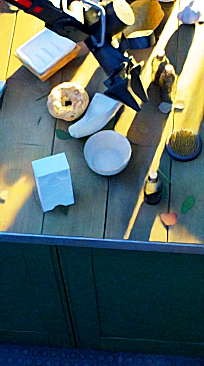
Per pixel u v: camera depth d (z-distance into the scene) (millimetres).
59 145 1782
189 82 1849
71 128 1782
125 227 1682
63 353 2482
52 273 1963
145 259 1850
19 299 2156
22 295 2127
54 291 2070
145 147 1772
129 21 1622
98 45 1647
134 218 1691
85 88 1851
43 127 1805
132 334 2333
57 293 2080
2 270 1984
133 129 1794
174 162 1751
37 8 1565
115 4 1607
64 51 1839
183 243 1662
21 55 1839
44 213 1715
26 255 1879
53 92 1812
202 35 1911
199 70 1863
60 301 2131
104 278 1973
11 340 2470
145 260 1855
